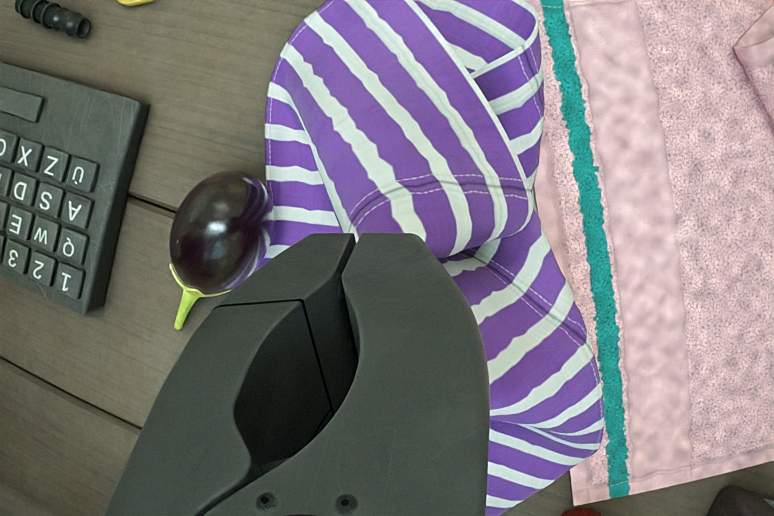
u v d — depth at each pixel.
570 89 0.282
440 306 0.118
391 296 0.123
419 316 0.115
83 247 0.303
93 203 0.303
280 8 0.295
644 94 0.278
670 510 0.315
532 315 0.250
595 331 0.299
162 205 0.321
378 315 0.117
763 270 0.285
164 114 0.310
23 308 0.340
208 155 0.311
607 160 0.285
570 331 0.247
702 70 0.273
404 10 0.263
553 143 0.287
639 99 0.279
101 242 0.307
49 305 0.337
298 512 0.082
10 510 0.370
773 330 0.289
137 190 0.319
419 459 0.088
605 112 0.282
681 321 0.295
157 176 0.316
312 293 0.126
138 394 0.338
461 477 0.085
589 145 0.285
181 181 0.315
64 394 0.348
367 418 0.095
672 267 0.291
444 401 0.097
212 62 0.303
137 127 0.304
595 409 0.252
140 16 0.303
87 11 0.306
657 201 0.286
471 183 0.201
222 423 0.096
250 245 0.270
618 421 0.306
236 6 0.297
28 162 0.302
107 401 0.342
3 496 0.368
